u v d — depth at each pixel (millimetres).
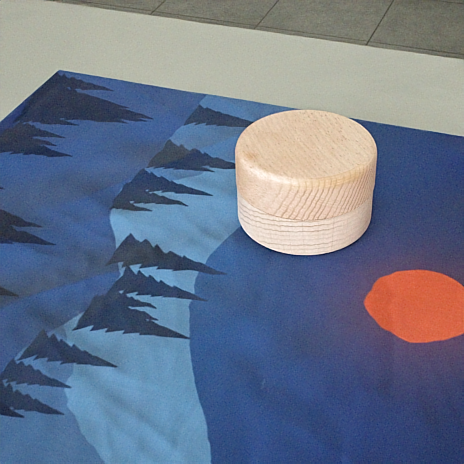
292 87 477
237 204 393
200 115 454
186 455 288
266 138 365
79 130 447
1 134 446
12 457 289
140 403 305
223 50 512
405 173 409
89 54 513
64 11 560
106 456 288
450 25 2643
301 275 355
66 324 337
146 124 449
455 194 395
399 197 394
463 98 463
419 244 368
